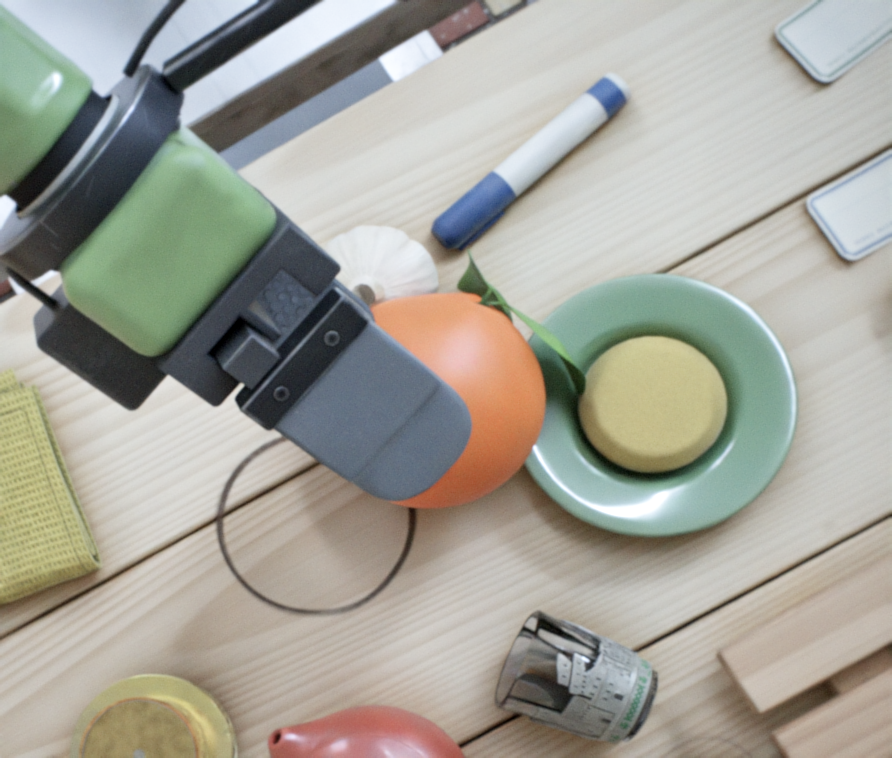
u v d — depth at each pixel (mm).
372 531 636
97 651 646
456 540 631
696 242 633
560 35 651
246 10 357
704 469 606
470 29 1510
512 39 653
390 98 657
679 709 612
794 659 582
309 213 656
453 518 633
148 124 349
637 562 621
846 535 613
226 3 713
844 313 622
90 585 651
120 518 651
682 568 618
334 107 1253
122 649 644
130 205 340
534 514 629
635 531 603
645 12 647
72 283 344
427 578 631
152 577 646
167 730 603
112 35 719
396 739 568
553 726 588
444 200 649
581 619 621
